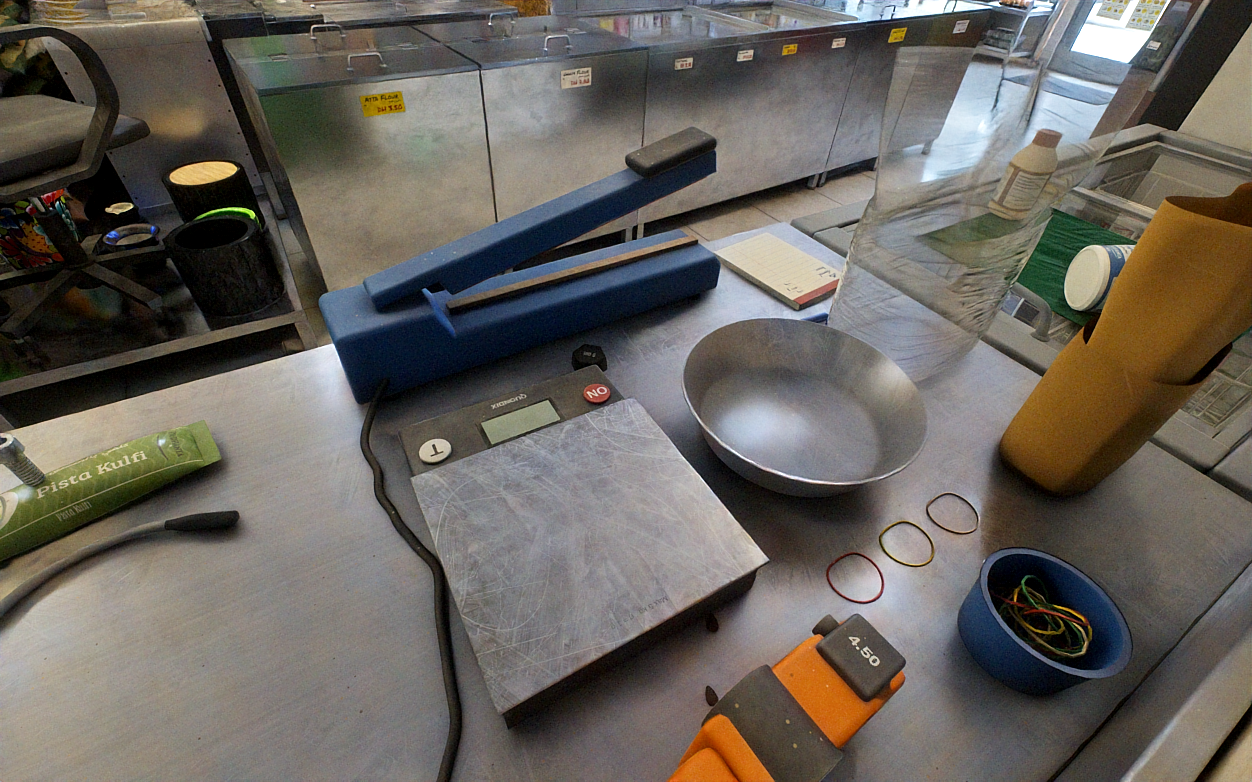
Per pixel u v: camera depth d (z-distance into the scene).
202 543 0.409
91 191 2.231
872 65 2.783
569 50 1.909
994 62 5.686
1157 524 0.460
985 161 3.567
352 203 1.750
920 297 0.742
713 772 0.234
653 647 0.369
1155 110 1.378
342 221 1.765
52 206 1.800
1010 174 0.911
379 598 0.385
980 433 0.528
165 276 1.885
